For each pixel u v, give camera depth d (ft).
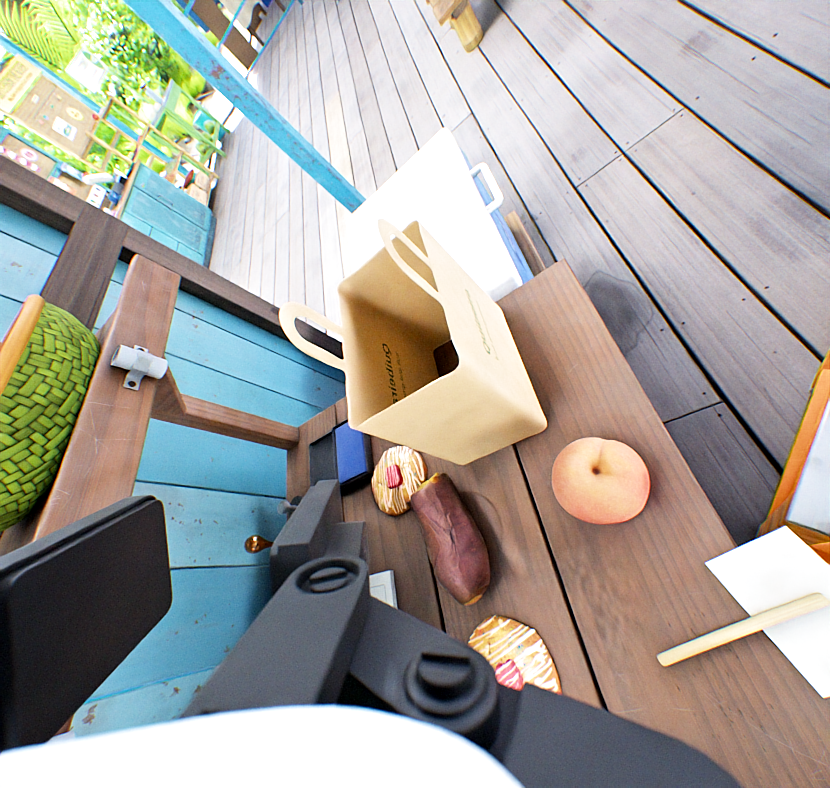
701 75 4.280
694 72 4.344
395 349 1.583
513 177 5.603
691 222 3.815
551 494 1.312
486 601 1.333
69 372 1.010
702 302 3.516
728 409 3.143
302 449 2.313
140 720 1.704
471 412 1.164
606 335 1.371
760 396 3.048
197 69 4.241
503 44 6.856
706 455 3.130
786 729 0.861
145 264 1.232
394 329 1.672
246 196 14.108
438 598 1.462
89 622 0.238
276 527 2.614
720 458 3.070
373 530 1.757
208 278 2.957
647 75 4.751
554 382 1.438
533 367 1.514
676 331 3.597
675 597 1.027
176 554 2.070
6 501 0.920
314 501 0.266
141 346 1.098
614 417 1.265
